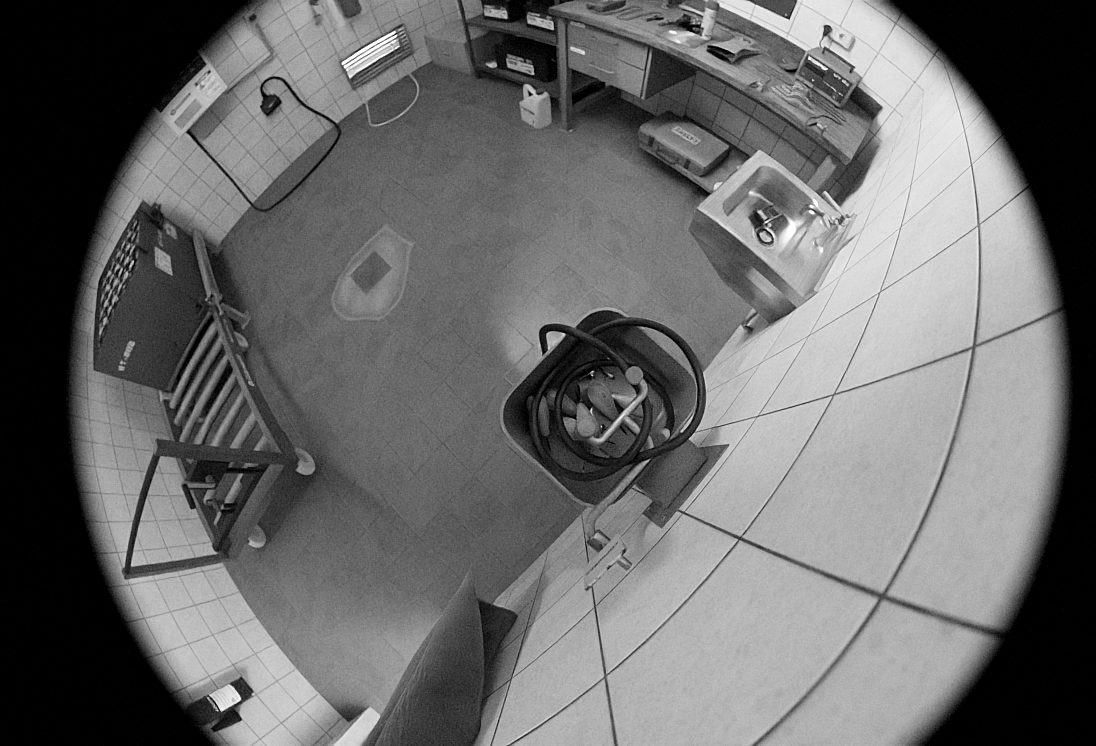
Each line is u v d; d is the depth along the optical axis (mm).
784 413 446
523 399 659
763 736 108
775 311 884
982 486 95
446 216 1765
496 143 1878
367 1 1248
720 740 126
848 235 723
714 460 563
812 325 584
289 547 1419
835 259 714
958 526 99
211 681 685
